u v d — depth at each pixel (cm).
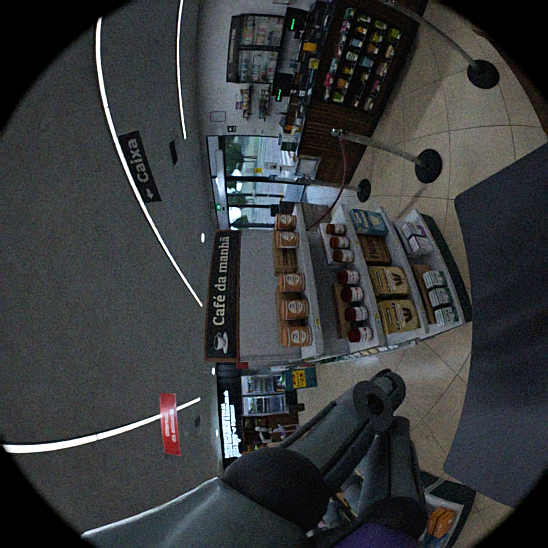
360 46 74.4
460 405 86.5
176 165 245.2
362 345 94.7
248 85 238.6
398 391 5.3
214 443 418.0
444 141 92.5
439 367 116.6
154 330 210.2
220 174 418.7
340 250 104.1
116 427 95.9
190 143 283.5
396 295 95.1
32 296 42.9
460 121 68.9
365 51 85.0
